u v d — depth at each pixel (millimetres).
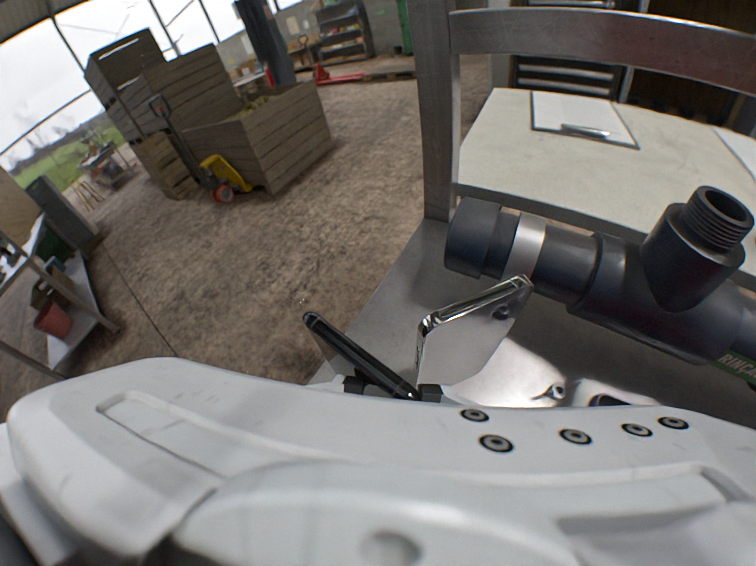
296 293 1532
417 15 178
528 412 57
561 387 169
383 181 1990
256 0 3084
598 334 184
